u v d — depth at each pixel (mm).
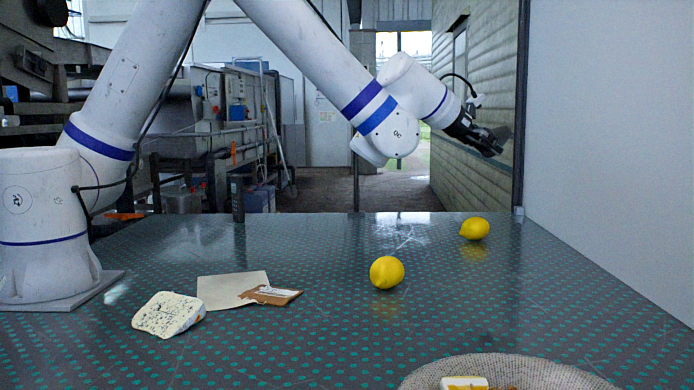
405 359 733
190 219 1711
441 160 6064
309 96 9852
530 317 872
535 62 1569
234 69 4909
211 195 4035
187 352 764
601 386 567
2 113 15719
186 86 3973
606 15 1098
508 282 1048
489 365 628
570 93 1300
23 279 947
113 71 1080
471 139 1234
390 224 1591
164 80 1135
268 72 6601
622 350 748
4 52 2323
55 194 952
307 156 10047
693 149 807
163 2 1058
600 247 1137
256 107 5838
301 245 1361
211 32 9676
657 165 909
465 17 4331
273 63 9688
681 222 840
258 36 9625
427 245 1341
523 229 1498
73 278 975
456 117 1187
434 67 6799
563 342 777
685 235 829
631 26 994
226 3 9677
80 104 2786
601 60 1125
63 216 967
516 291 996
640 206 968
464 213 1738
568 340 783
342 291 1012
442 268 1147
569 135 1309
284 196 6640
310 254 1275
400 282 1059
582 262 1173
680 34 838
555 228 1413
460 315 885
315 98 9850
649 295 938
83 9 9891
